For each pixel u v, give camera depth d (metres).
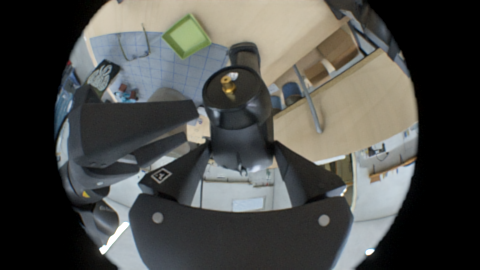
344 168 4.135
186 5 0.103
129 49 0.152
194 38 0.177
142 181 0.056
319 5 0.071
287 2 0.092
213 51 0.219
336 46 0.375
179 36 0.165
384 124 0.095
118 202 1.185
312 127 0.328
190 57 0.230
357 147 0.170
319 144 0.290
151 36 0.147
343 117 0.224
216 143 0.108
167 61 0.230
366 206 0.680
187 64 0.250
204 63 0.252
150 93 0.348
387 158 0.585
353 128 0.190
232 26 0.160
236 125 0.094
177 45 0.183
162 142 0.138
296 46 0.182
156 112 0.059
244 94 0.087
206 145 0.121
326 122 0.279
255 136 0.098
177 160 0.088
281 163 0.100
